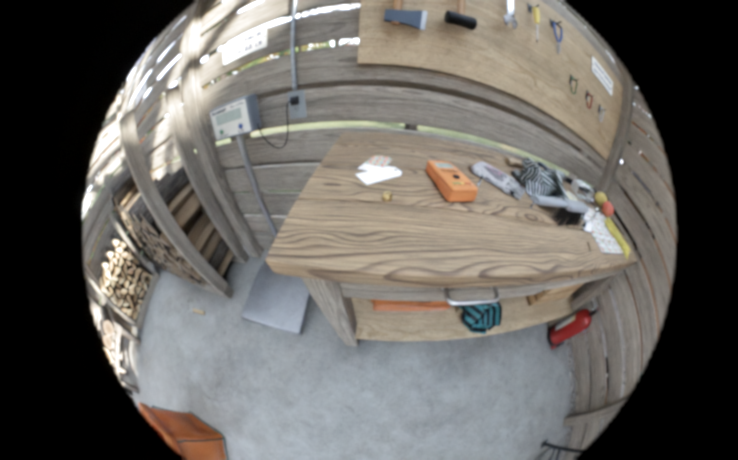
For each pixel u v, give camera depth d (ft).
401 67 1.471
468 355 2.745
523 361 2.459
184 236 1.927
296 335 2.912
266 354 2.550
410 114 1.900
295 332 2.796
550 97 1.223
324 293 1.188
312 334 2.968
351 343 2.678
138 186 0.823
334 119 1.976
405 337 2.290
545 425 1.111
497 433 1.458
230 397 1.709
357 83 2.020
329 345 2.863
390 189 1.161
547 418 1.236
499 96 1.522
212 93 1.375
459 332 2.319
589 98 0.845
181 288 2.984
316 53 1.315
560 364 2.117
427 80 1.560
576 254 0.847
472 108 1.727
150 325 1.799
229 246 3.307
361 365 2.659
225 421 1.251
